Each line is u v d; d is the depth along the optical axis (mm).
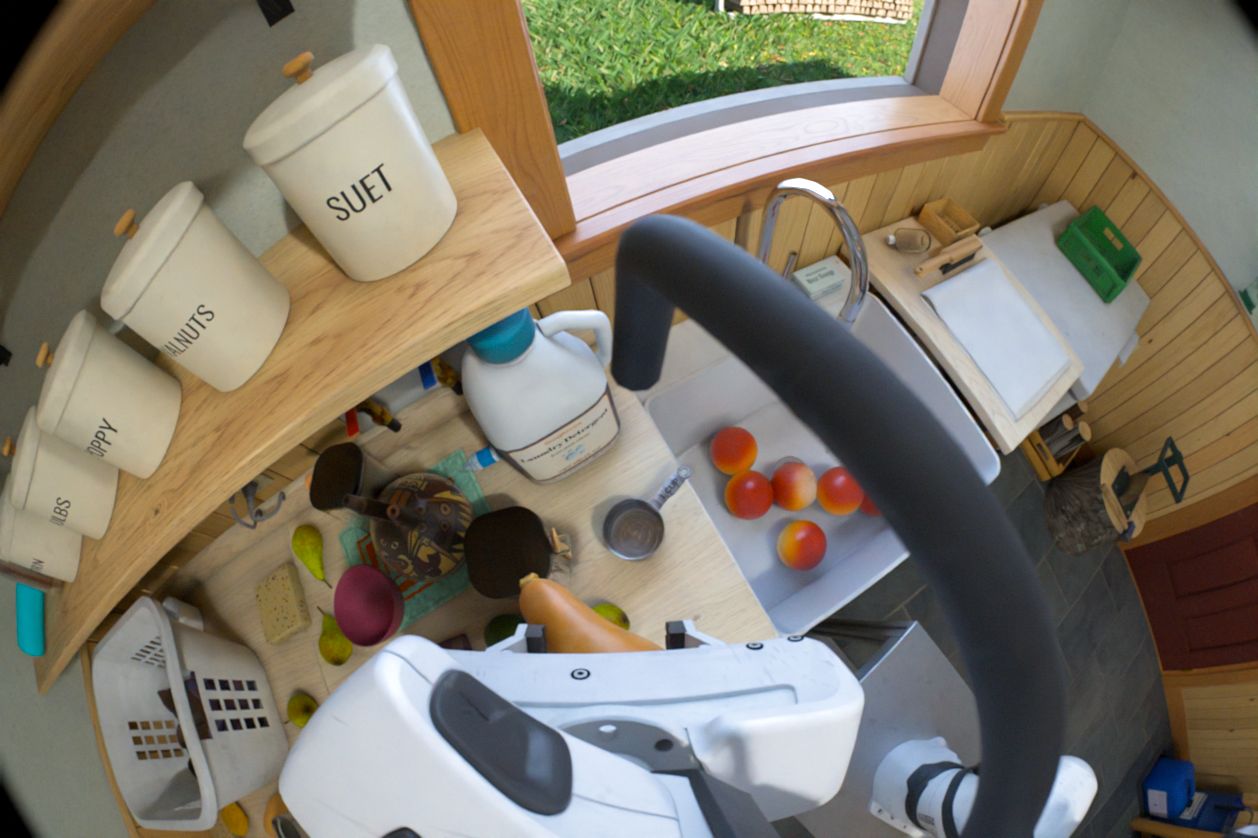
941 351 728
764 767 114
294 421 230
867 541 932
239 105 186
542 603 237
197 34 103
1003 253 873
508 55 288
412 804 50
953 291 754
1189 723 661
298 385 240
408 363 252
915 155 671
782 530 905
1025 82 555
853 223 442
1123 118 571
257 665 519
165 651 311
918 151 662
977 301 761
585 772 69
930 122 621
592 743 116
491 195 289
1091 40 409
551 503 622
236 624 564
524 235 267
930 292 755
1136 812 652
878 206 792
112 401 168
